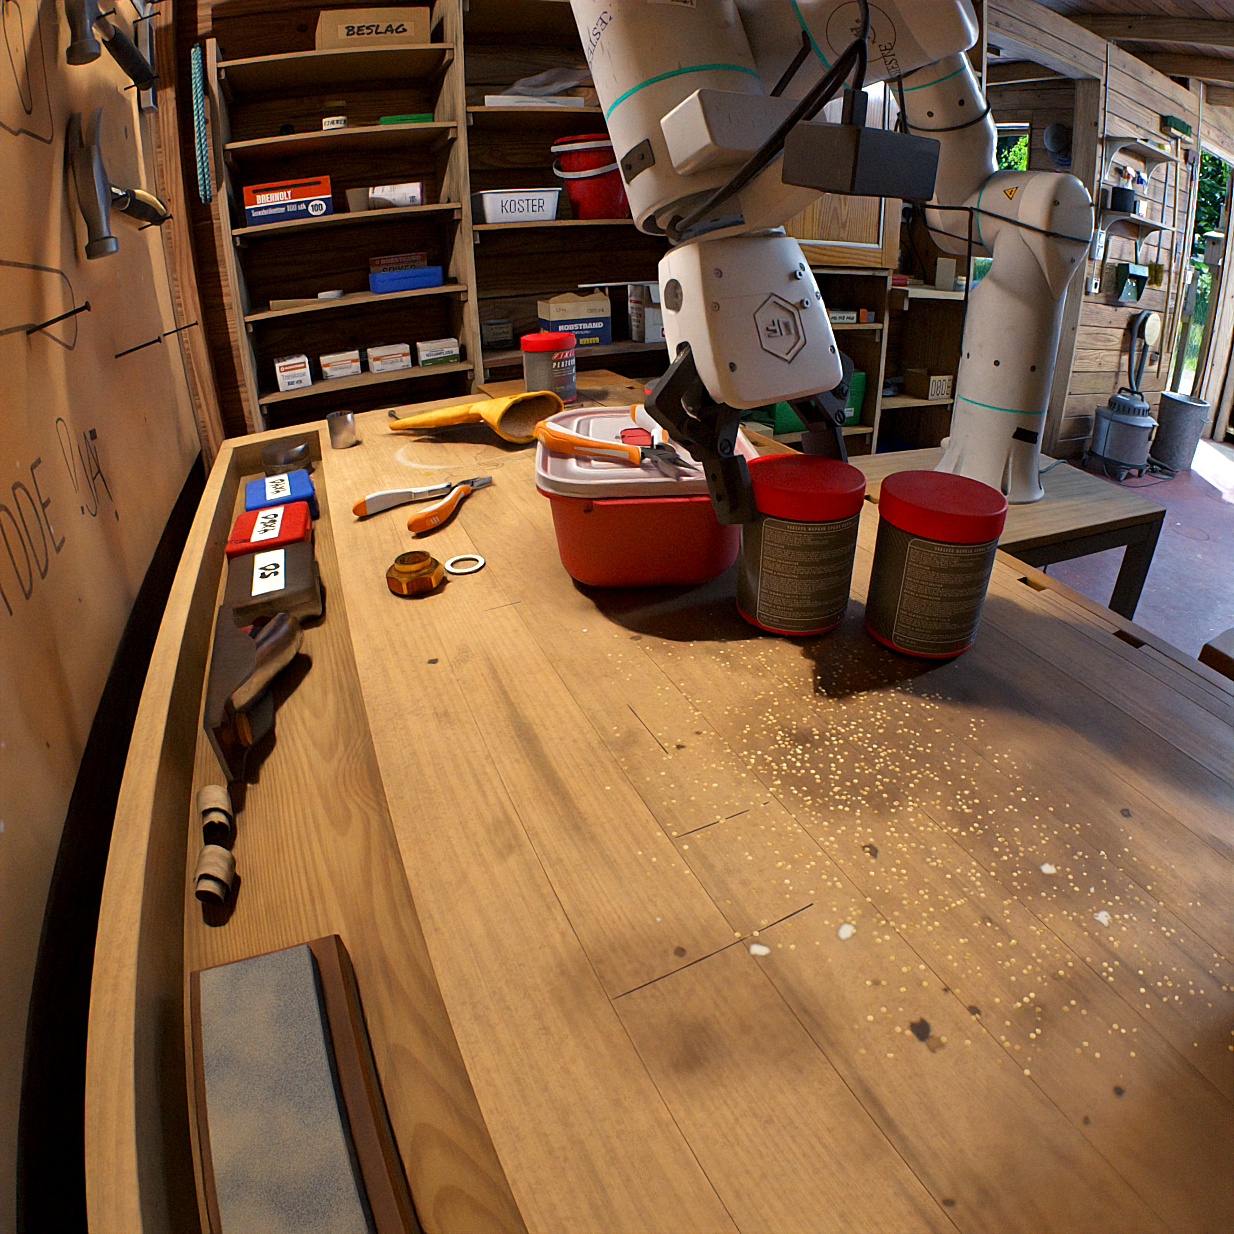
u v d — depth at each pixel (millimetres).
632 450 454
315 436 931
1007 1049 204
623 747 352
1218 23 1793
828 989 233
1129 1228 141
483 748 352
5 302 294
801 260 396
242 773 391
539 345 925
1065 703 372
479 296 1916
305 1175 178
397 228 1725
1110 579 2269
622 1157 182
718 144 311
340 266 1708
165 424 691
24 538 308
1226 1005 200
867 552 546
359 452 813
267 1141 186
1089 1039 202
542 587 500
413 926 308
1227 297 3774
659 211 379
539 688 396
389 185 1495
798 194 330
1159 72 2544
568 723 369
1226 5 1605
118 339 531
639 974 241
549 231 1909
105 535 447
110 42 409
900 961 241
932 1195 164
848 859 286
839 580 421
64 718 320
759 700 384
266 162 1486
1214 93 2738
